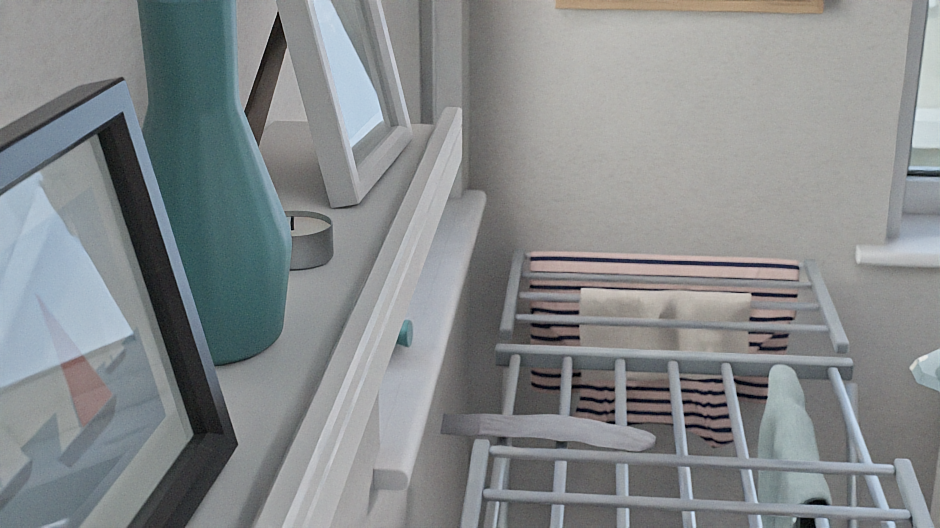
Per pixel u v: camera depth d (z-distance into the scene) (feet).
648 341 6.785
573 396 7.953
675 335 6.795
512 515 8.272
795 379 5.990
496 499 4.810
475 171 7.525
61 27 1.745
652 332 6.759
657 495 8.132
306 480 1.389
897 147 7.388
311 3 2.228
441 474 6.645
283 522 1.307
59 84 1.745
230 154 1.659
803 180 7.370
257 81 2.432
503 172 7.512
